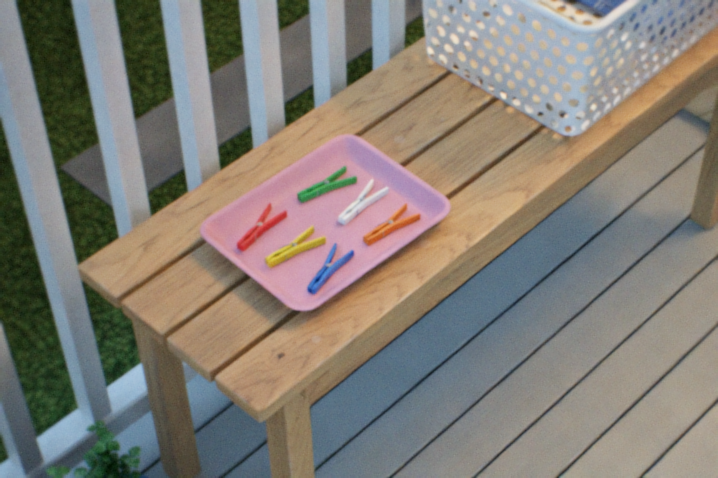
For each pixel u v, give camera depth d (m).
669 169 2.519
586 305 2.307
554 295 2.316
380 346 1.741
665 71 1.971
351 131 1.875
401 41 2.025
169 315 1.659
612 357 2.233
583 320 2.282
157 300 1.674
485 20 1.823
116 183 1.747
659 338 2.261
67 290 1.764
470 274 1.822
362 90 1.930
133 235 1.742
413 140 1.866
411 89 1.933
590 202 2.460
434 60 1.954
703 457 2.111
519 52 1.816
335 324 1.655
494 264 2.359
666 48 2.005
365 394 2.175
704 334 2.269
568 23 1.712
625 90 1.896
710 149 2.307
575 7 2.059
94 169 2.488
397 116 1.896
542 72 1.951
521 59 1.822
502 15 1.793
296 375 1.604
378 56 2.039
